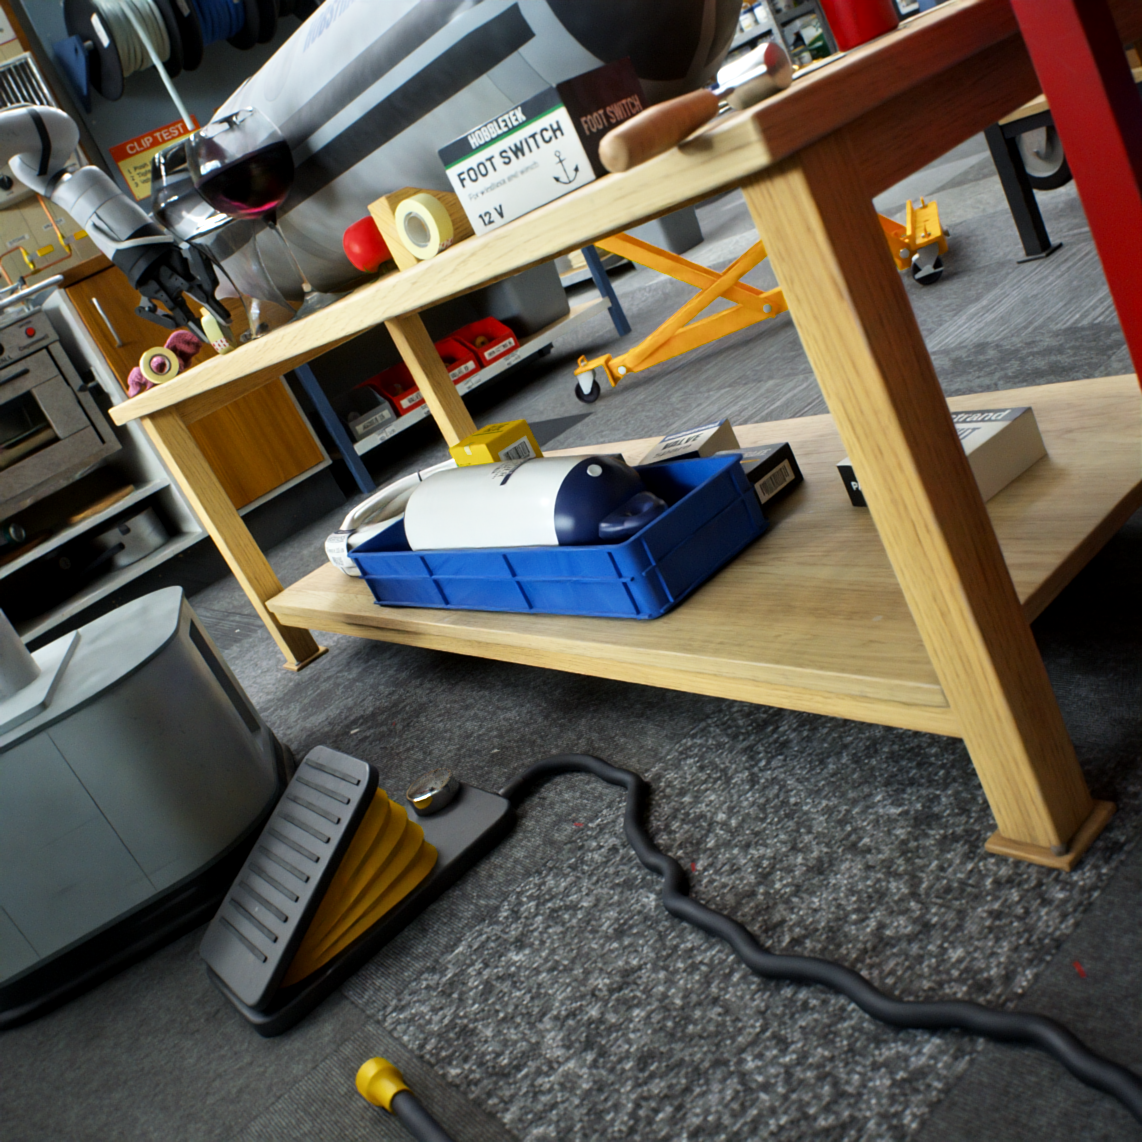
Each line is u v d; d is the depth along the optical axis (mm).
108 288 2952
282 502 3288
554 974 939
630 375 3187
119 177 3499
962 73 741
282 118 1287
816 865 914
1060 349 1761
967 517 730
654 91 994
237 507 3147
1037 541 930
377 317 1035
